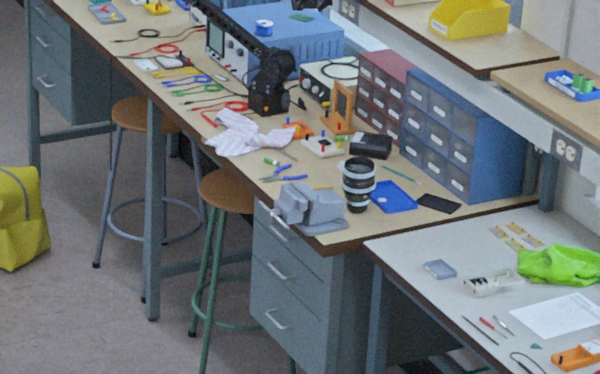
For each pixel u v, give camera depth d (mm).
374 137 4556
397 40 4430
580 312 3811
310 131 4639
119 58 5113
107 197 5577
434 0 4492
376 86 4661
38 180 5664
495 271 3934
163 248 5867
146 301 5380
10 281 5594
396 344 4414
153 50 5191
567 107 3858
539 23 4248
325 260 4150
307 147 4563
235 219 6103
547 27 4220
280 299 4455
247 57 4896
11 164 6433
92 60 5700
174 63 5064
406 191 4353
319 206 4094
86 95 5748
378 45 5079
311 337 4322
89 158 6521
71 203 6153
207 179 4971
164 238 5469
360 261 4220
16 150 6553
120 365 5148
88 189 6268
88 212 6093
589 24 4061
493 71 4044
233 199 4856
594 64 4071
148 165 5146
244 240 5955
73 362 5150
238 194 4888
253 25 5019
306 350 4363
